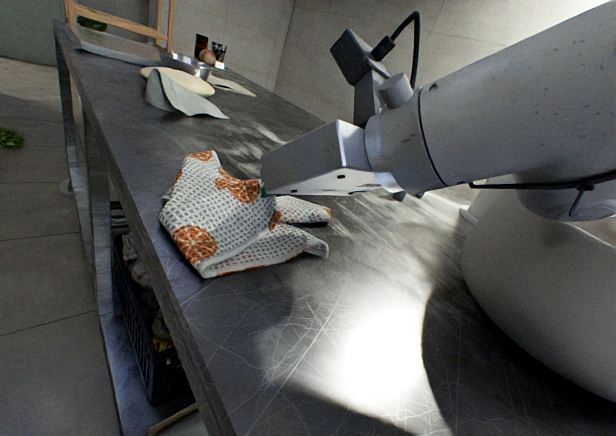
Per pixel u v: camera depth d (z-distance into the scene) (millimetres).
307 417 169
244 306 224
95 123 445
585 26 126
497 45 1304
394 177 194
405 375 217
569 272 227
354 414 180
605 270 211
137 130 456
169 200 291
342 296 272
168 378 758
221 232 279
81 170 1475
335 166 183
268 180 229
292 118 976
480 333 291
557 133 137
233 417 157
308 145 198
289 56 2396
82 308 1037
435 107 166
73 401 803
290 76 2412
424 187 196
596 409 252
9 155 1674
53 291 1056
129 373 752
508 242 273
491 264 283
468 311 318
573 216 196
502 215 294
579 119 130
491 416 211
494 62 151
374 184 266
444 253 430
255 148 568
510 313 262
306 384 186
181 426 636
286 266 283
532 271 247
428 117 168
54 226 1324
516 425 211
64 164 1775
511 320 262
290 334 216
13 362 835
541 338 243
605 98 122
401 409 193
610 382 220
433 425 190
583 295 220
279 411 167
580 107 127
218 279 240
